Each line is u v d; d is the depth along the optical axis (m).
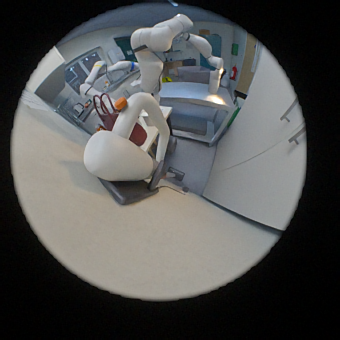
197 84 0.599
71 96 0.657
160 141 0.224
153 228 0.056
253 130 0.236
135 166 0.097
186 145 1.147
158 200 0.151
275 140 0.082
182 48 1.337
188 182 0.937
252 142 0.240
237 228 0.071
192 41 0.126
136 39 0.057
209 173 0.902
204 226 0.085
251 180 0.185
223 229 0.074
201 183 0.884
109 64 0.918
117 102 0.072
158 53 1.633
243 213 0.140
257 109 0.185
